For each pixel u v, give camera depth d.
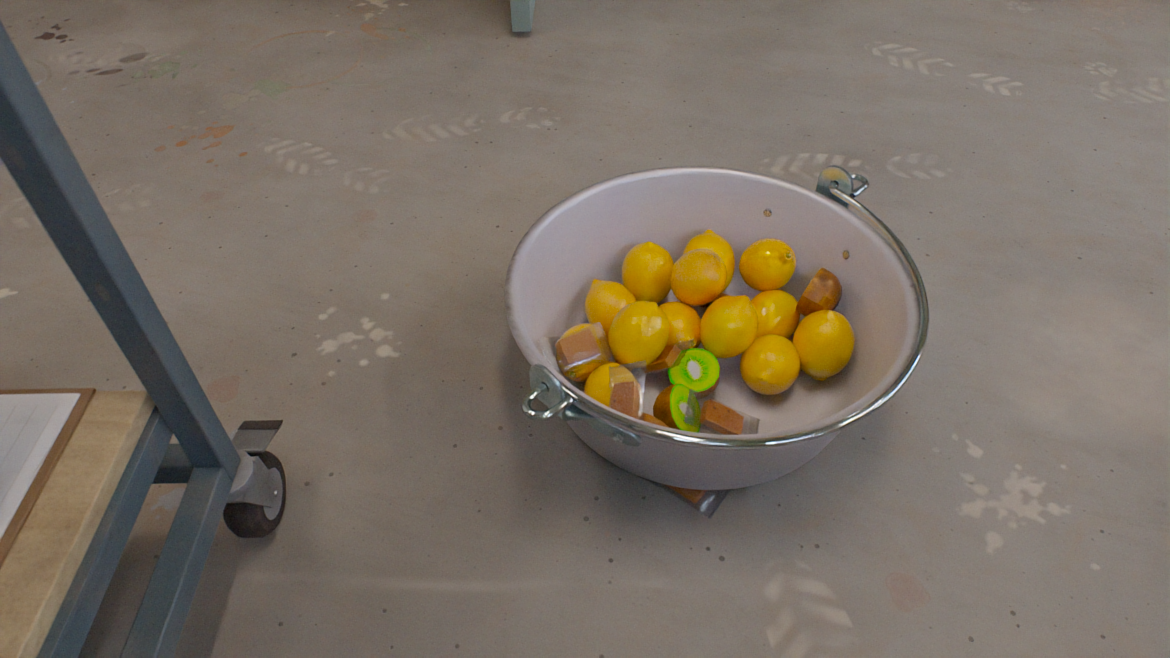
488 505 0.763
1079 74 1.323
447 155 1.189
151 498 0.776
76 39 1.488
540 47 1.429
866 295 0.822
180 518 0.605
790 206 0.883
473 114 1.270
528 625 0.679
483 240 1.046
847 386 0.829
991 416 0.826
